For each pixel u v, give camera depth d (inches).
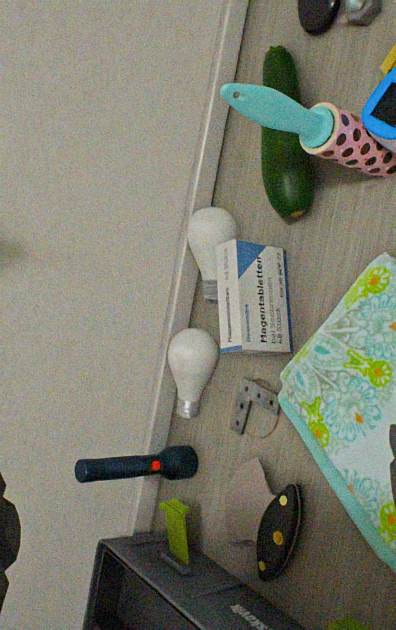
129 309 30.47
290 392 24.74
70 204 27.60
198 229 28.70
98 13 26.80
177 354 29.04
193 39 29.90
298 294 26.99
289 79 26.91
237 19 30.45
